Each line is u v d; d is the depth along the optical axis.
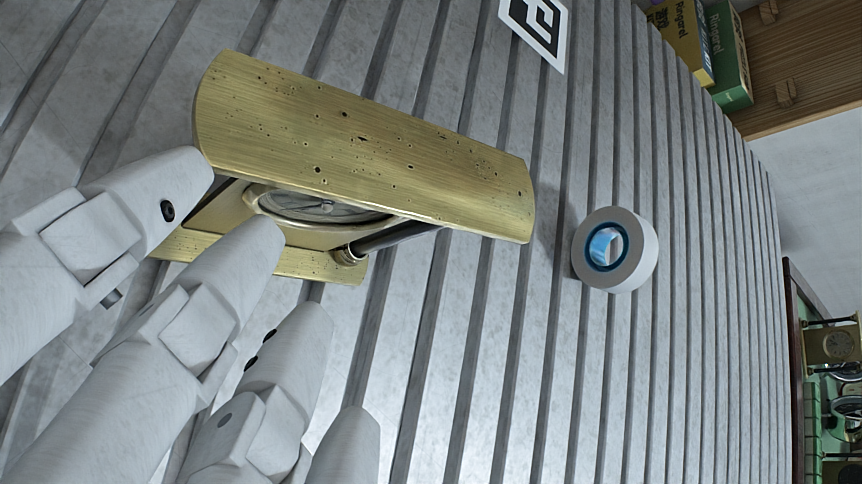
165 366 0.065
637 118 0.488
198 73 0.218
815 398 0.810
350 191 0.130
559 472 0.313
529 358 0.316
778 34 0.841
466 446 0.270
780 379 0.622
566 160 0.393
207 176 0.097
